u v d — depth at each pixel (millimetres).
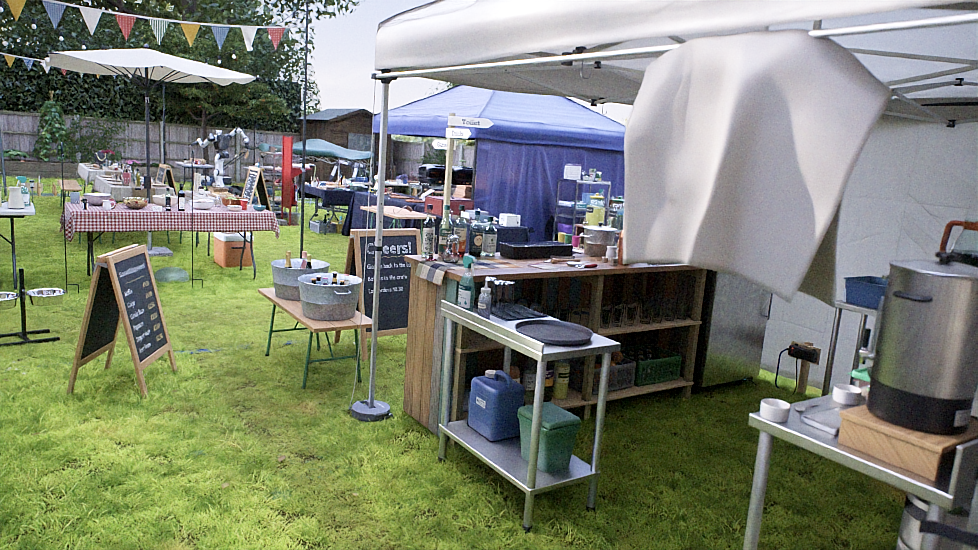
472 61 2932
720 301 4645
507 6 2674
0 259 7509
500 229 7532
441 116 9691
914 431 1757
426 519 3006
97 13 5939
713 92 1902
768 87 1736
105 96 18698
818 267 1830
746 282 4765
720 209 1817
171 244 9255
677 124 2031
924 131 4362
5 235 8979
